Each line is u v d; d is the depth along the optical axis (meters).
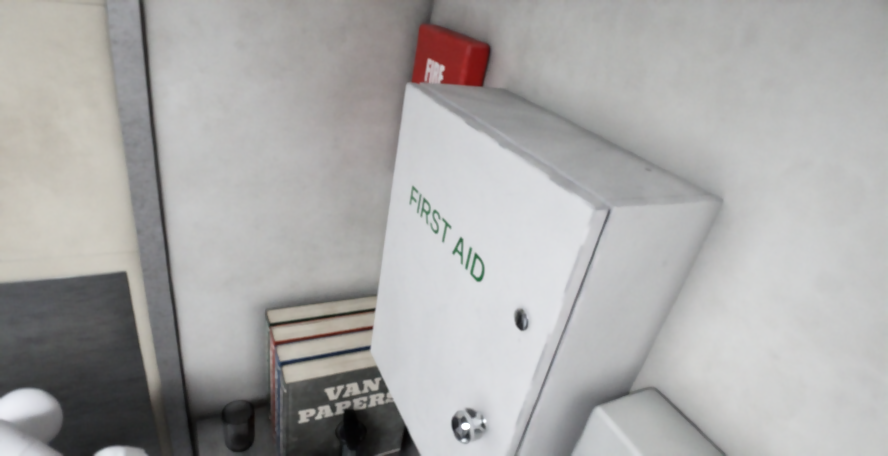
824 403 0.349
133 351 0.944
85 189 0.764
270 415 1.097
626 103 0.495
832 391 0.344
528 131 0.495
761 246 0.385
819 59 0.336
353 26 0.815
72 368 0.905
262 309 1.025
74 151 0.731
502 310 0.459
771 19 0.362
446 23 0.811
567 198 0.368
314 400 0.890
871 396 0.322
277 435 0.994
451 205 0.532
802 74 0.347
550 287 0.394
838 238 0.335
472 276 0.502
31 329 0.833
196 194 0.843
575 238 0.364
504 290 0.453
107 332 0.900
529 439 0.476
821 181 0.342
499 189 0.448
